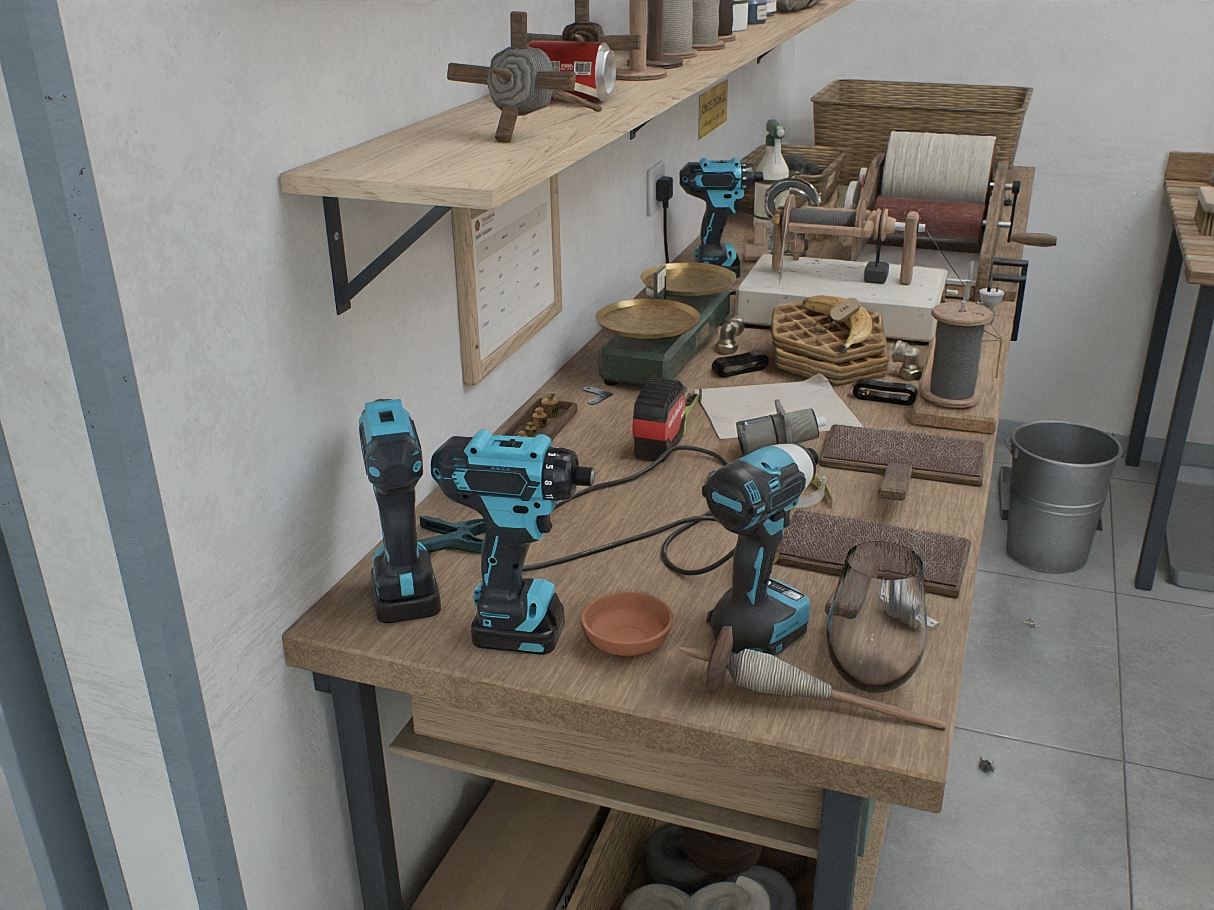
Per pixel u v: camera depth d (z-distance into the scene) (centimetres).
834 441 152.2
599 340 190.3
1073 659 243.8
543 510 107.6
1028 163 303.7
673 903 155.3
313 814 128.3
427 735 128.7
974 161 221.0
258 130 102.5
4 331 90.8
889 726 103.3
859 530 130.8
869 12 301.2
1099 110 292.8
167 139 92.0
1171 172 291.6
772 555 110.7
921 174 223.9
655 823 174.4
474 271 143.3
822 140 279.0
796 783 113.9
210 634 106.2
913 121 269.2
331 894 134.8
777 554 122.6
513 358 162.7
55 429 93.6
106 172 86.4
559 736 122.0
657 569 127.1
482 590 114.4
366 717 125.1
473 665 112.0
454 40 133.8
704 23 175.5
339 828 134.4
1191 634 251.3
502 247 151.1
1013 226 248.5
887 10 299.5
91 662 104.9
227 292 101.6
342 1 111.8
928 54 300.7
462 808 168.2
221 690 109.0
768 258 205.4
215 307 100.4
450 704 125.5
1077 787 209.7
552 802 161.4
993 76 297.7
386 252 114.5
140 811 112.2
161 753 107.1
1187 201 273.4
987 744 220.4
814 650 113.5
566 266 176.8
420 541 130.2
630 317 174.7
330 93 112.1
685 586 124.0
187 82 93.2
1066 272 312.0
